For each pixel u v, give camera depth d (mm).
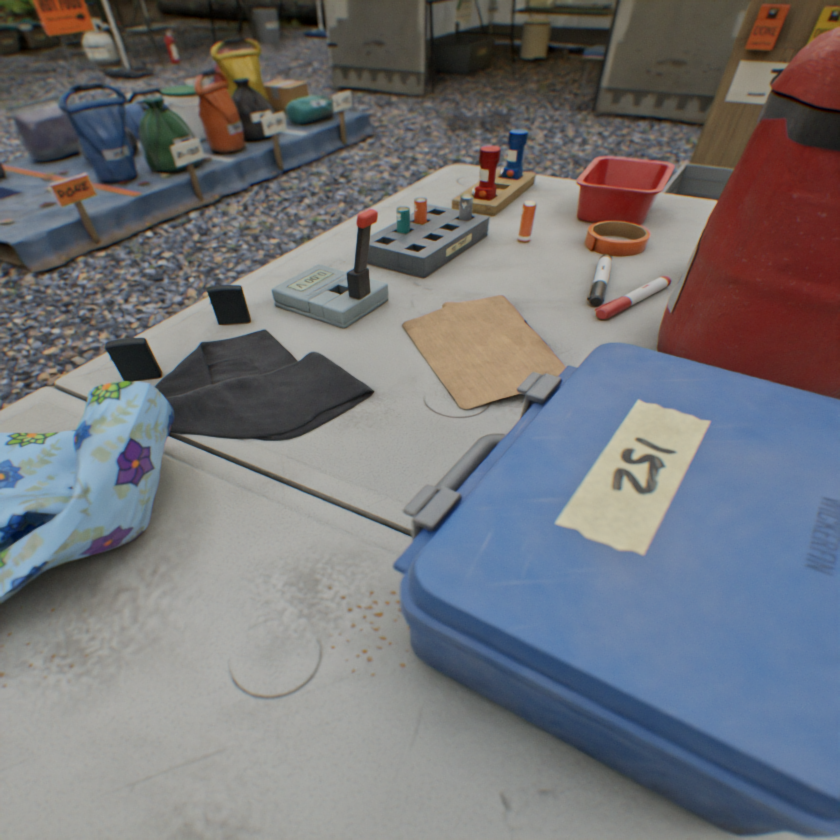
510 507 316
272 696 355
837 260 432
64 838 301
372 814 307
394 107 4351
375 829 302
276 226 2654
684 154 3375
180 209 2761
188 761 328
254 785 318
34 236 2271
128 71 5276
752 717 231
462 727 340
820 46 401
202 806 311
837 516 308
